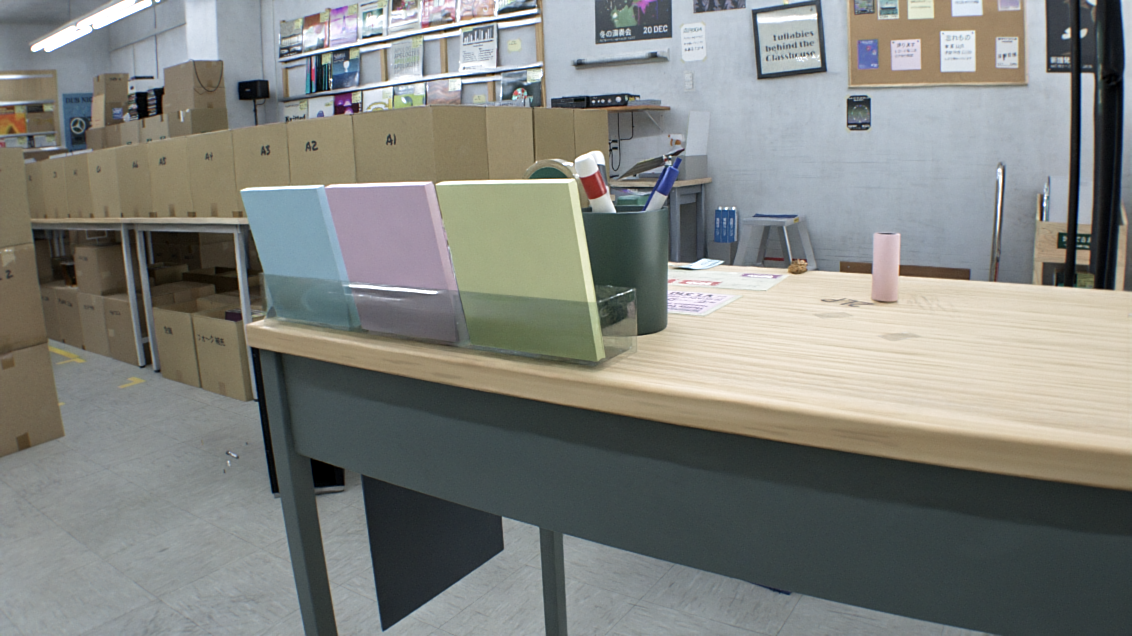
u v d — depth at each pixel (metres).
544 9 4.758
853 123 3.883
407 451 0.600
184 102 5.600
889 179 3.838
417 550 0.873
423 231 0.533
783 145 4.112
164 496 2.137
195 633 1.472
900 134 3.764
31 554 1.749
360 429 0.627
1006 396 0.402
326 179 2.496
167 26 7.100
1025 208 3.494
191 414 2.880
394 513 0.837
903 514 0.396
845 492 0.412
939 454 0.367
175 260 5.942
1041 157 3.408
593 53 4.632
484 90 5.127
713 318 0.624
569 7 4.660
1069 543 0.349
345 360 0.599
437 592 0.907
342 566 1.765
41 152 5.580
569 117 2.796
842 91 3.882
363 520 2.003
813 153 4.031
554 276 0.488
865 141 3.869
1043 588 0.359
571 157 2.827
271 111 6.403
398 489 0.841
